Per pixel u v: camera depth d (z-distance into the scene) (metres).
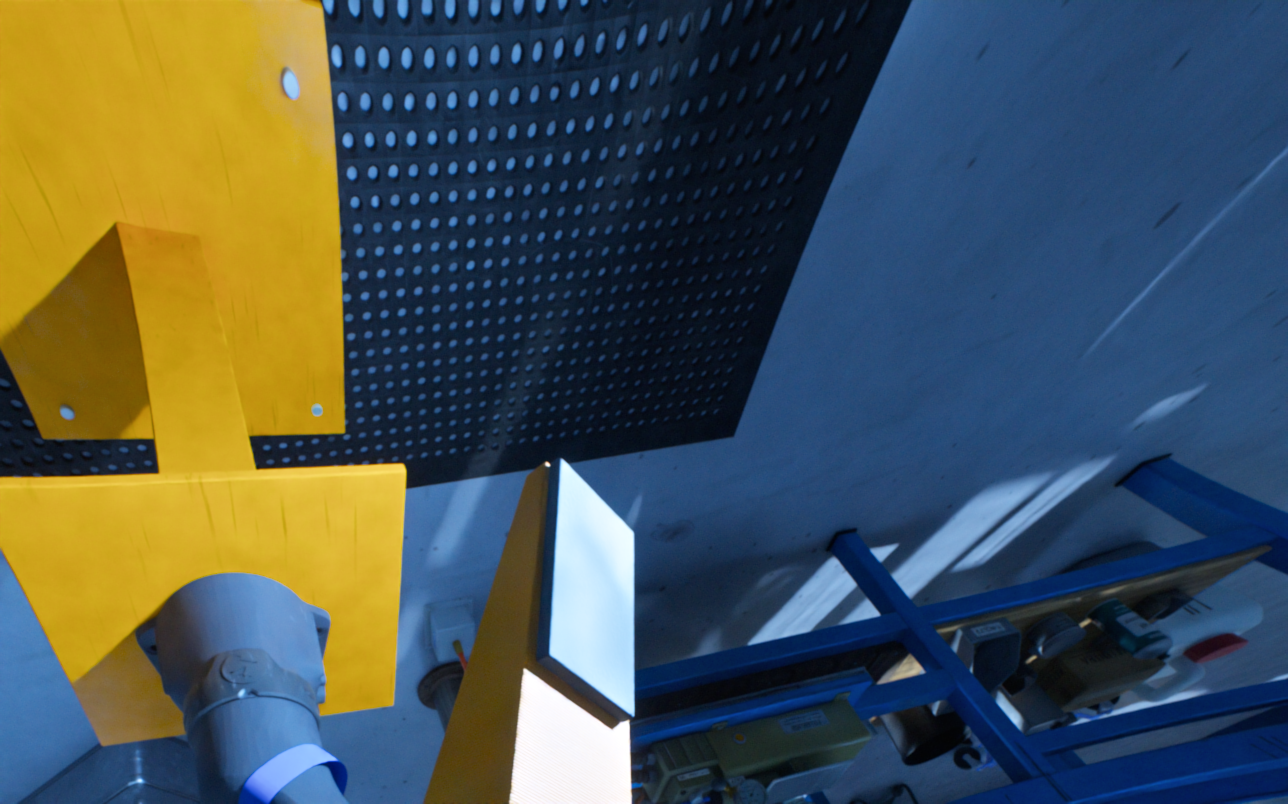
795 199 1.299
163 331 0.926
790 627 2.444
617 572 0.098
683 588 2.094
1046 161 1.451
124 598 0.681
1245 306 1.932
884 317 1.557
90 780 1.866
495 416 1.458
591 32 1.057
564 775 0.080
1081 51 1.355
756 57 1.150
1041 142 1.423
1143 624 2.046
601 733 0.088
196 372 0.891
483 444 1.491
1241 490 2.605
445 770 0.082
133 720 0.818
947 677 1.829
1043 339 1.764
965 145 1.366
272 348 1.208
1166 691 2.630
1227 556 2.106
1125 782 1.687
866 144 1.294
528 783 0.075
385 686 0.900
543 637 0.082
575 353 1.389
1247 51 1.486
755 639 2.439
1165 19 1.387
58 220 1.026
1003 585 2.646
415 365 1.315
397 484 0.667
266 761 0.602
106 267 1.068
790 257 1.379
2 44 0.940
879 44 1.209
